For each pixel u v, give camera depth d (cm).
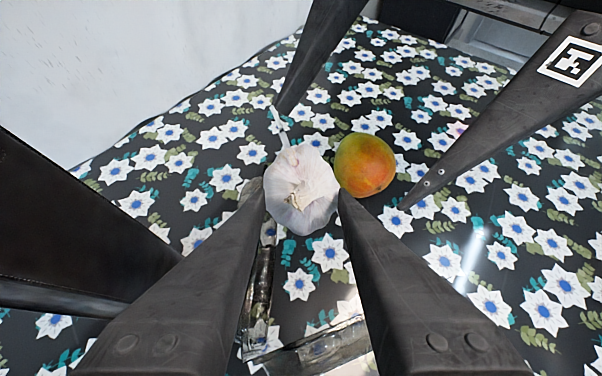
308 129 66.0
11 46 39.5
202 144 61.9
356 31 95.6
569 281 46.6
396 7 204.2
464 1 12.8
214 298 7.2
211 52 71.0
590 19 9.3
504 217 53.5
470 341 5.9
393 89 76.6
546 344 40.9
